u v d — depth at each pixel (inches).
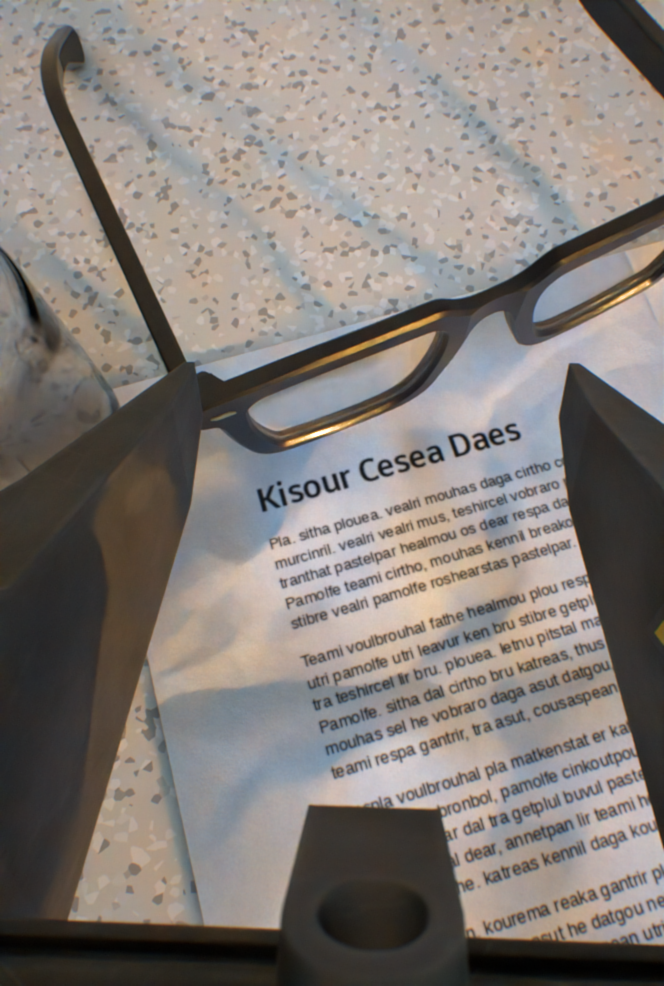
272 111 9.65
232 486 8.11
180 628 7.67
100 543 3.72
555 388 8.36
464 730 7.31
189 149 9.50
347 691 7.44
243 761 7.27
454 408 8.32
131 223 9.19
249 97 9.72
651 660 3.81
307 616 7.67
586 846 6.98
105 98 9.77
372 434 8.25
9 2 10.31
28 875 3.40
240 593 7.76
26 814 3.33
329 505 8.02
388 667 7.50
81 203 9.30
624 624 4.08
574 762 7.20
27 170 9.46
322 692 7.45
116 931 2.52
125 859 7.08
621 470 3.96
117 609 3.98
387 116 9.58
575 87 9.65
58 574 3.37
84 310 8.85
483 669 7.48
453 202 9.17
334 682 7.47
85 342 8.72
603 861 6.94
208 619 7.69
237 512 8.02
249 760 7.27
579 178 9.23
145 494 4.17
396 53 9.88
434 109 9.60
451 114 9.57
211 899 6.92
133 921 6.92
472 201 9.17
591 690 7.39
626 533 3.96
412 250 8.99
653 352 8.46
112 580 3.89
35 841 3.43
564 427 4.87
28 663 3.21
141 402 4.41
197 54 9.96
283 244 9.05
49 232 9.18
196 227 9.15
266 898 6.91
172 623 7.68
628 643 4.05
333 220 9.14
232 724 7.38
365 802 7.14
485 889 6.89
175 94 9.77
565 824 7.04
